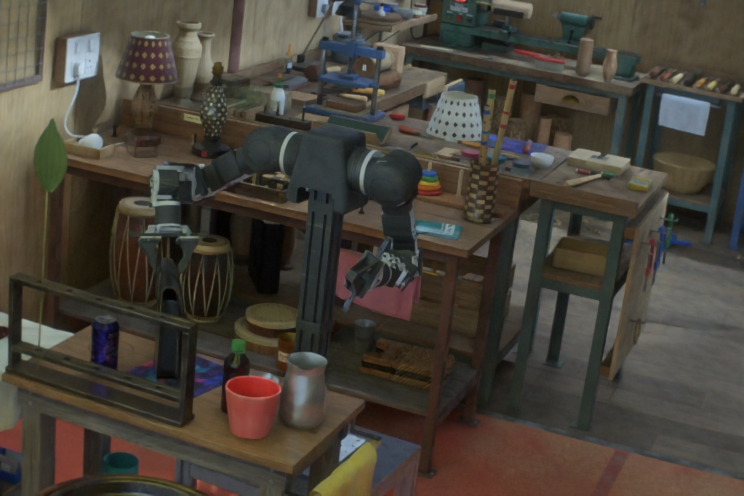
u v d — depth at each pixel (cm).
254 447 256.6
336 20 650.9
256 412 256.6
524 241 658.1
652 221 458.0
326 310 304.4
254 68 573.5
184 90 491.9
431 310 483.8
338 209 291.0
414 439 436.2
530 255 637.8
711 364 527.3
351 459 271.8
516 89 759.9
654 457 440.5
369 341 447.0
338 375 429.0
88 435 304.3
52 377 272.2
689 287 618.3
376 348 444.1
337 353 446.2
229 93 513.0
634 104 732.7
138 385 262.9
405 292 404.1
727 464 440.4
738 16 701.9
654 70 680.7
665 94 672.6
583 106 696.9
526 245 652.2
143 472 393.0
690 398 492.0
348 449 317.4
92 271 488.2
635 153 742.4
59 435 408.2
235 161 303.0
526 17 717.9
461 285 477.1
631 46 728.7
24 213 438.5
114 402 265.1
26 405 276.8
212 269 449.5
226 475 303.6
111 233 461.8
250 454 254.0
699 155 728.7
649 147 731.7
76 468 389.6
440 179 439.5
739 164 721.1
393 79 580.3
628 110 738.1
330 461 280.9
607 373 449.0
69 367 268.6
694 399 491.5
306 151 291.2
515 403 464.0
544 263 459.6
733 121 713.7
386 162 285.4
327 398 282.0
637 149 692.9
